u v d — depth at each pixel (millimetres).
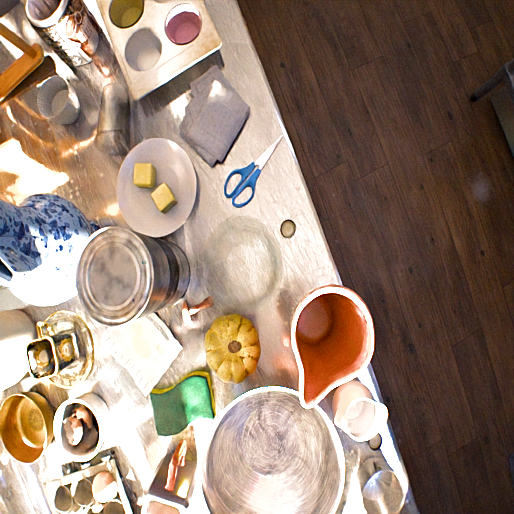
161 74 545
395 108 1488
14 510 515
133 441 562
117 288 372
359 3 1505
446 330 1456
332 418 561
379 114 1487
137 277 372
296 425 559
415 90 1490
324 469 512
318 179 1480
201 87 574
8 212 355
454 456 1437
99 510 516
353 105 1489
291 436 559
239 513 501
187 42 551
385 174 1479
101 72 582
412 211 1473
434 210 1472
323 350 511
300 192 573
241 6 1507
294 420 559
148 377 556
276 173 574
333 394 562
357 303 402
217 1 585
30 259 370
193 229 572
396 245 1469
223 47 582
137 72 546
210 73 572
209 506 460
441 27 1500
